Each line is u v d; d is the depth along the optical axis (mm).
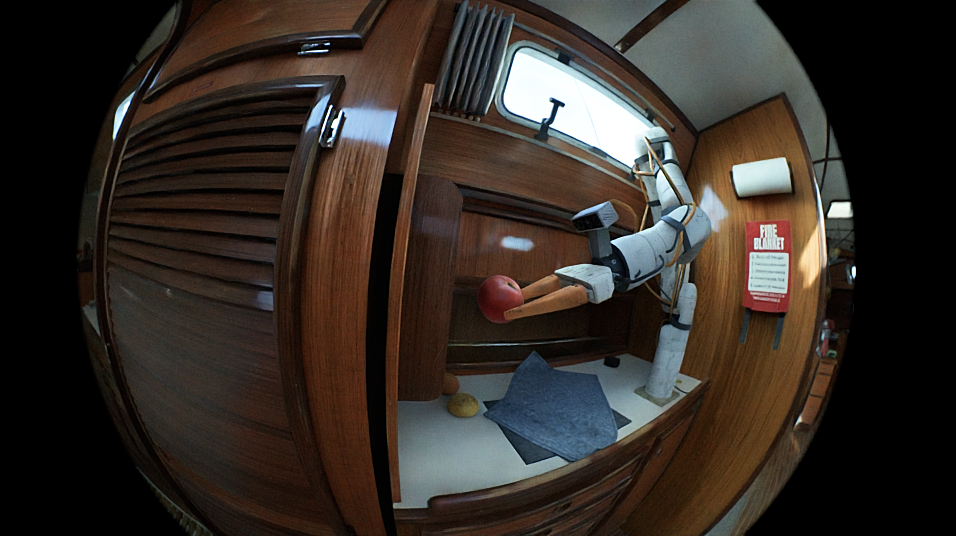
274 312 161
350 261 198
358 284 201
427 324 278
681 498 299
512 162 543
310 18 147
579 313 1130
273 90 146
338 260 195
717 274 515
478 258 676
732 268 454
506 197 611
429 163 511
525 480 231
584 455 303
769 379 213
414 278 273
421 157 500
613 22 299
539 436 372
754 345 317
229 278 149
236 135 146
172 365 109
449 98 383
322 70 175
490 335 991
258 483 136
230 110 134
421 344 276
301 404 166
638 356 812
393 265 199
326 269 192
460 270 662
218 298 144
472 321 966
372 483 200
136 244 87
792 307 189
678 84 394
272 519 128
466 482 258
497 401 517
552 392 558
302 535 139
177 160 114
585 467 249
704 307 554
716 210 519
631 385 572
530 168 558
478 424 423
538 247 731
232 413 143
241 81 141
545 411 443
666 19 206
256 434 151
